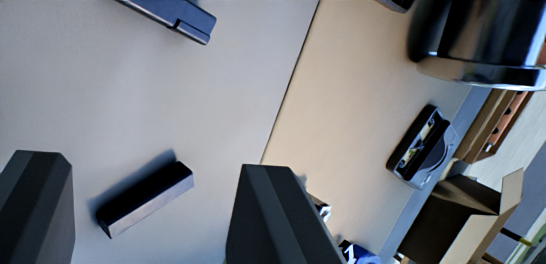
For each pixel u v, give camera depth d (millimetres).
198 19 194
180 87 225
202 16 194
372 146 414
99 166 217
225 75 241
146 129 225
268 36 247
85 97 193
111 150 217
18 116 178
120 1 167
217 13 215
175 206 272
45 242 56
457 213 1814
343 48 299
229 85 247
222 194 298
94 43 182
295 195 63
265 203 61
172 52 210
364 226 516
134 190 238
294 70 277
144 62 203
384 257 645
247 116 272
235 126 269
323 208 347
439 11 361
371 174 447
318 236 54
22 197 59
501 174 5256
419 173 488
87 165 212
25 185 62
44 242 55
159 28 199
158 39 201
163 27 200
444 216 1851
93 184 221
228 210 313
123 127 215
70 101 189
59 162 70
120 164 226
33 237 54
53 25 168
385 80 362
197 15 192
